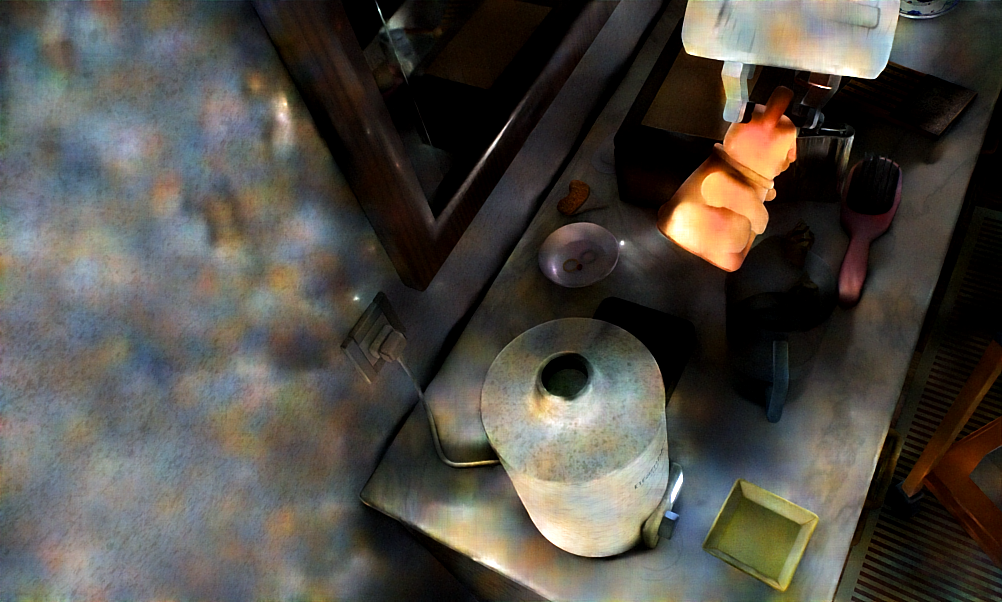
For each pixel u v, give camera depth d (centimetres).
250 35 57.7
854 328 87.9
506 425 64.6
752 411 84.9
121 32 48.9
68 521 57.3
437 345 97.9
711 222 64.5
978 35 108.3
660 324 89.9
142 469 61.9
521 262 102.4
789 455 81.5
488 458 88.0
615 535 73.2
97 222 51.6
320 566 90.2
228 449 70.0
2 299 47.7
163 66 52.2
